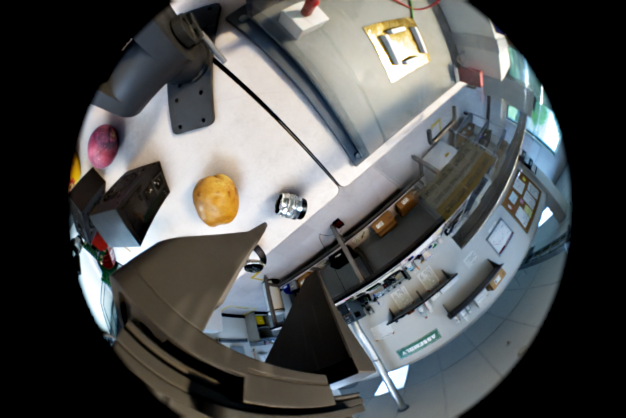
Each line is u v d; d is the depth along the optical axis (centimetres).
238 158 20.3
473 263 109.6
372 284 122.2
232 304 263.1
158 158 13.4
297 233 176.4
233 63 11.1
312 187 29.3
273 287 221.4
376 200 192.7
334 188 31.5
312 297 8.4
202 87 10.8
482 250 107.1
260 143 20.2
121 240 6.5
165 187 16.0
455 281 105.7
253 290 241.1
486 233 110.5
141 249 19.1
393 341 122.5
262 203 27.3
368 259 204.7
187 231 23.6
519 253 60.6
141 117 7.9
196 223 23.6
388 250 193.3
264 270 205.7
